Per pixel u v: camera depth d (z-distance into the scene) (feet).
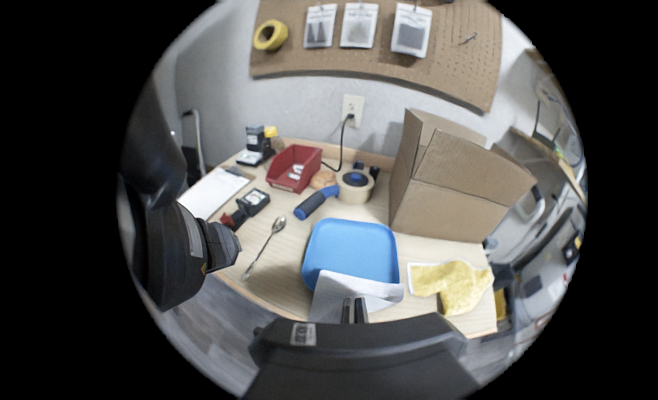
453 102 1.267
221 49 1.147
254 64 1.316
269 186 1.460
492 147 1.182
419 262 1.016
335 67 1.285
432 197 0.953
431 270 0.952
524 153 1.205
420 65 1.088
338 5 0.775
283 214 1.216
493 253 2.435
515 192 0.720
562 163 0.413
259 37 0.943
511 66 0.669
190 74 1.380
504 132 1.207
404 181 1.040
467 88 1.065
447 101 1.285
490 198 0.845
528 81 0.639
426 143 1.416
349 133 1.802
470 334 0.533
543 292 0.947
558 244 1.039
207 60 1.241
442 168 0.786
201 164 2.477
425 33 0.769
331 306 0.708
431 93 1.290
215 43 1.036
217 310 2.095
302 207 1.099
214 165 2.812
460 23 0.604
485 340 1.748
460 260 0.954
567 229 0.860
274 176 1.485
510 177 0.658
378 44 1.047
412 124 0.932
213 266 0.306
